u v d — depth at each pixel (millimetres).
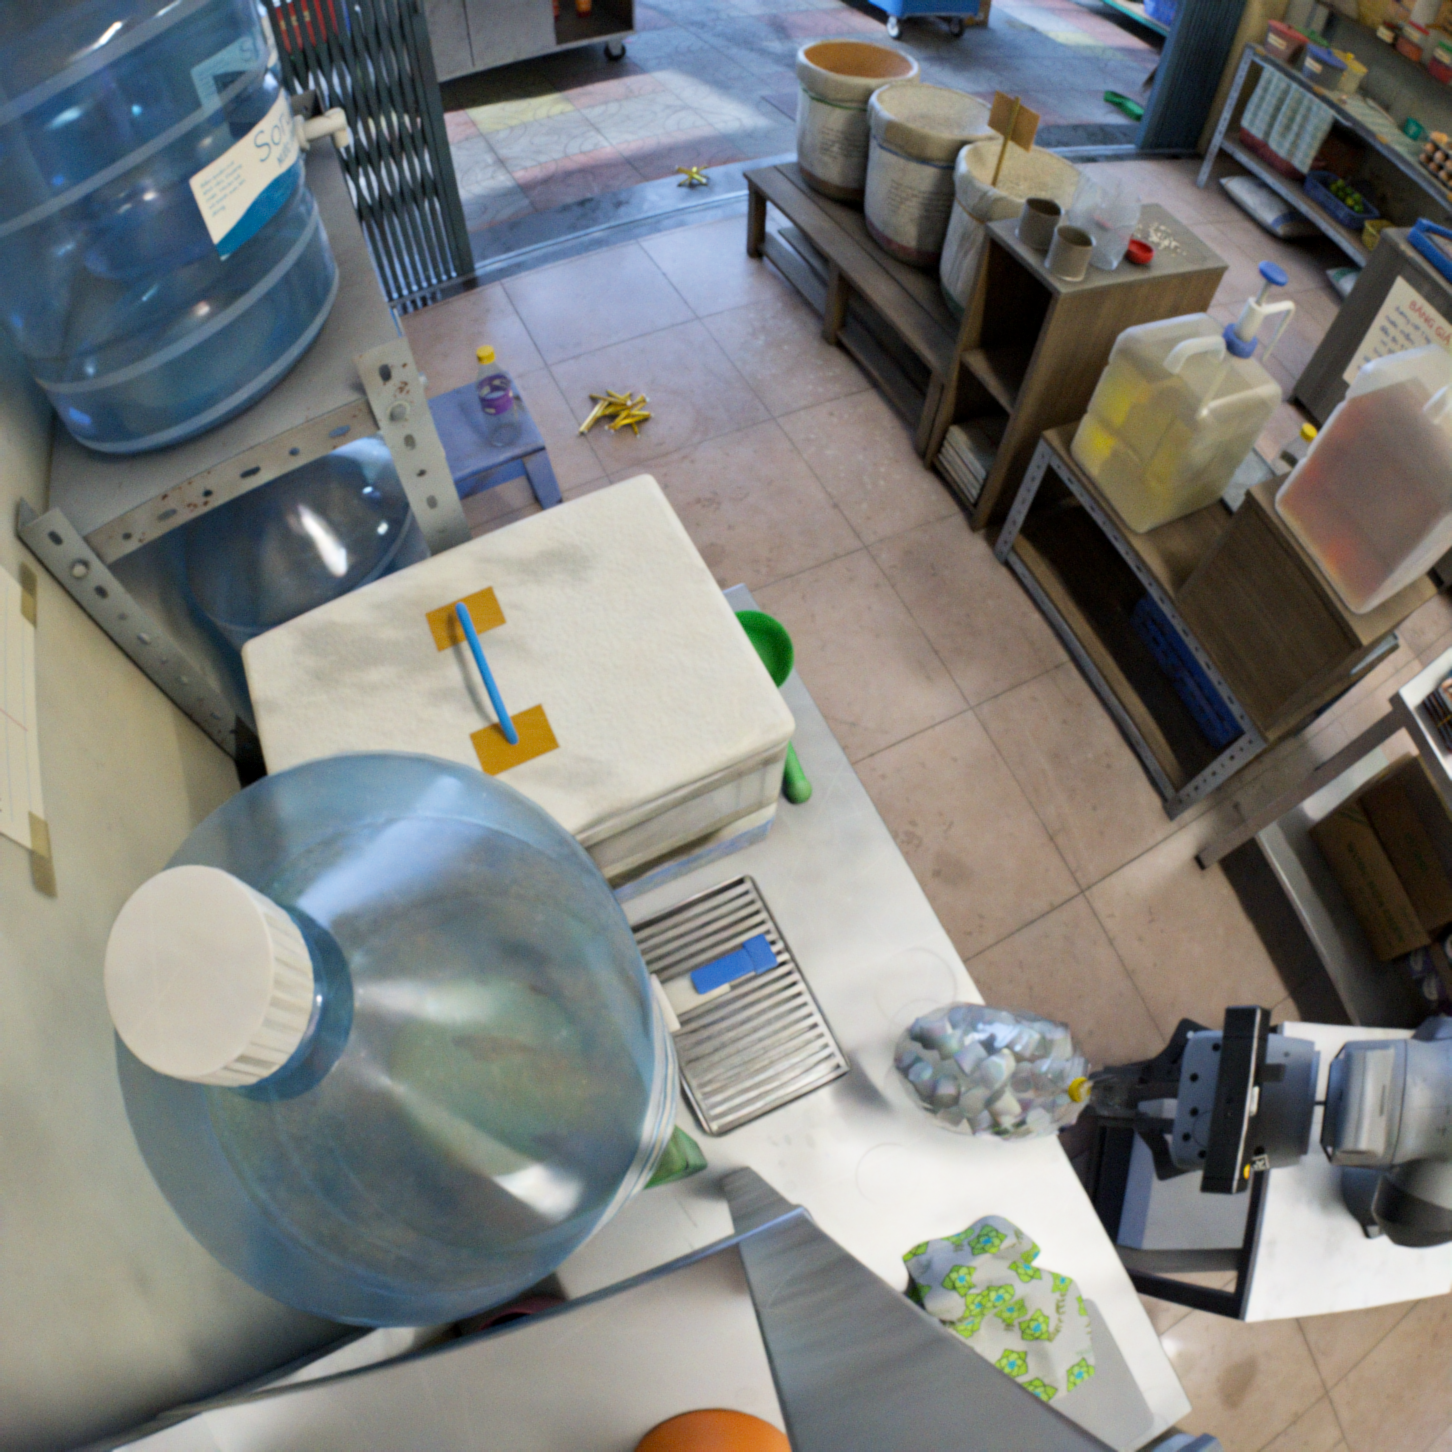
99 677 602
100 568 578
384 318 632
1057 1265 727
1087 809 1781
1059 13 3885
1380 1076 412
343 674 695
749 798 776
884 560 2026
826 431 2191
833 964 859
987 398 1975
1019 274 1621
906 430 2201
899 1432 84
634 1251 739
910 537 2056
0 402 508
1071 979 1633
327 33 1554
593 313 2383
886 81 1788
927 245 1965
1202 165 3054
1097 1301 708
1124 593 1913
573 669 698
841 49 1916
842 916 879
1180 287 1510
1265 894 1699
